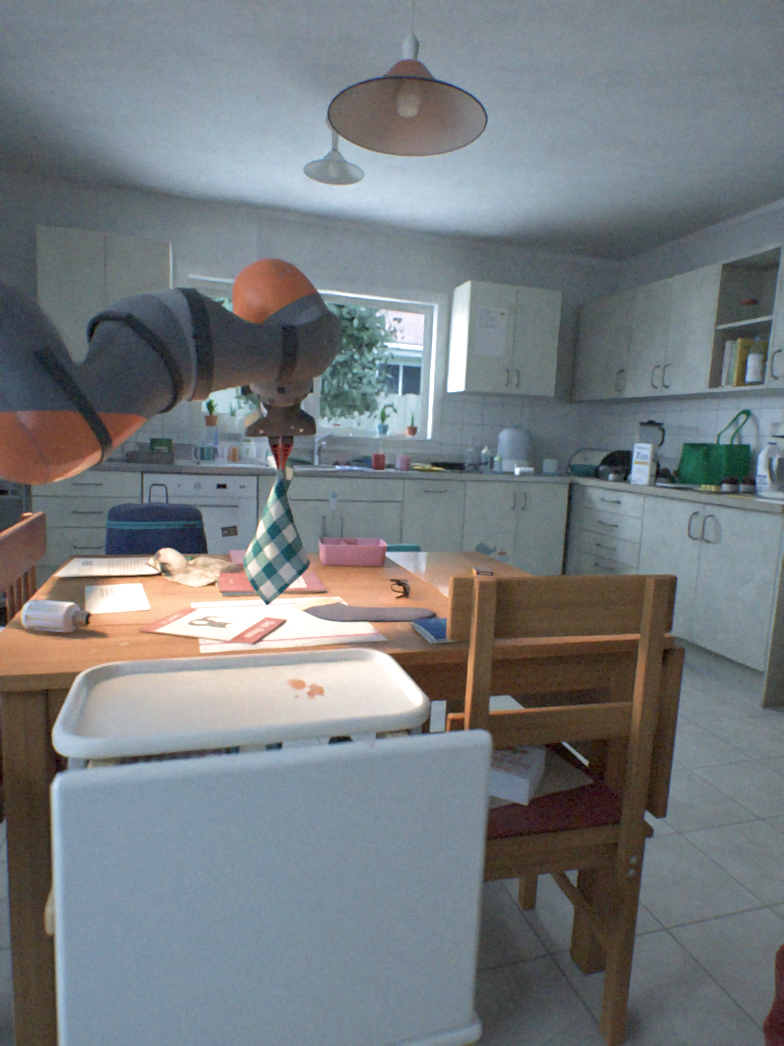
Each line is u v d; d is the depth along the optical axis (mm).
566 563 4325
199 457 3651
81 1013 474
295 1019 528
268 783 491
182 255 3843
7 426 630
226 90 2558
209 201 3817
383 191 3538
